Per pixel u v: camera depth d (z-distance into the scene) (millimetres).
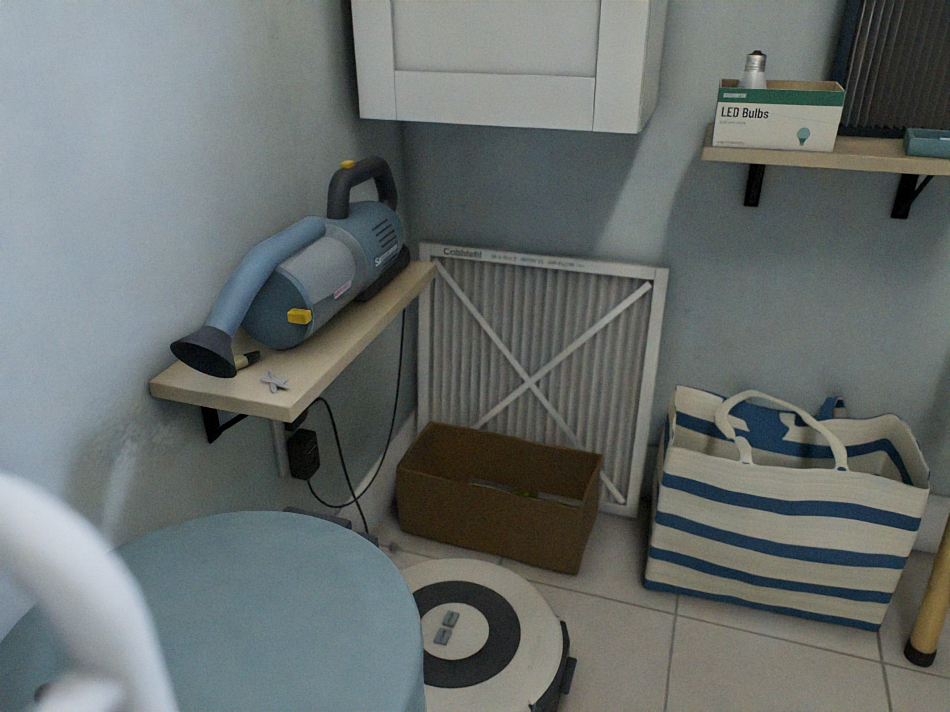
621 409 1362
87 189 673
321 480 1199
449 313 1418
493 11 963
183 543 660
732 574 1183
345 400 1241
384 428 1420
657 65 1073
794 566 1135
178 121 772
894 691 1086
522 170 1272
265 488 1039
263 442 1017
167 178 768
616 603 1239
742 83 986
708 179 1182
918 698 1076
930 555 1329
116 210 709
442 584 1161
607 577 1291
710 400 1285
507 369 1421
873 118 1040
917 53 991
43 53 611
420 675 563
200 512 903
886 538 1088
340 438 1244
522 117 1005
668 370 1355
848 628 1188
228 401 756
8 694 528
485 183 1304
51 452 676
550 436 1434
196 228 822
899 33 998
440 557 1337
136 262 743
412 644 573
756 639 1171
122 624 169
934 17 973
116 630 168
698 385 1349
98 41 661
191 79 781
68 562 162
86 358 700
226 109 842
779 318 1247
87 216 677
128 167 716
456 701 981
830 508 1098
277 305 799
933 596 1090
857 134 1043
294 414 744
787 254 1196
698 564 1198
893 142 1012
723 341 1296
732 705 1069
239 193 887
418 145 1312
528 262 1322
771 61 1081
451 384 1459
